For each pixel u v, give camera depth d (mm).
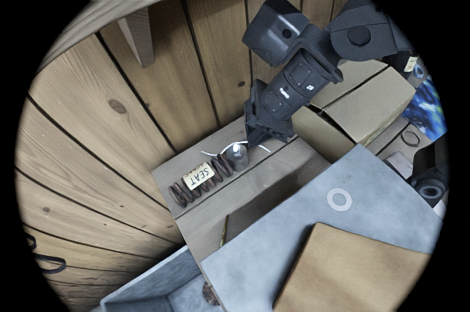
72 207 451
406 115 471
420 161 265
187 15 310
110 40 269
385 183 225
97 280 815
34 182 341
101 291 932
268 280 193
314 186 238
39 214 397
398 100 368
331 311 138
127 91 344
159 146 485
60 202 418
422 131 438
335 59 216
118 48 284
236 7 341
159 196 637
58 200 410
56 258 417
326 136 396
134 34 186
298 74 240
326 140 403
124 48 290
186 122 482
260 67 490
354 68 427
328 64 212
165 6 278
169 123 454
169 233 889
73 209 457
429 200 261
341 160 250
